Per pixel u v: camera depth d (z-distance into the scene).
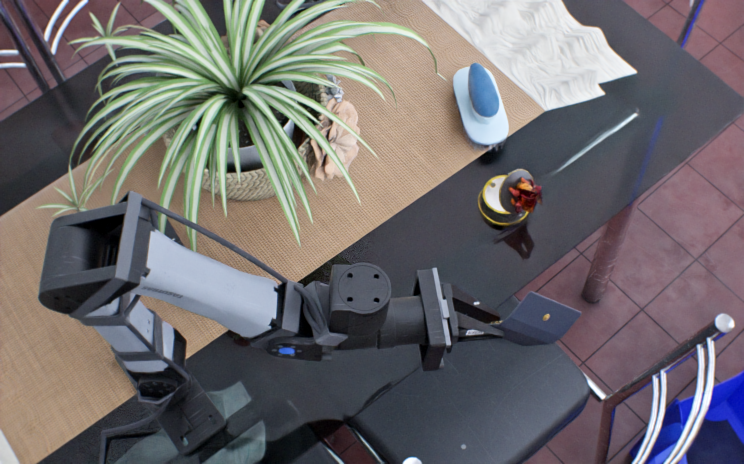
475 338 1.079
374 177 1.390
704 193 2.223
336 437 1.961
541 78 1.469
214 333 1.273
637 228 2.182
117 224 0.912
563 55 1.487
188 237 1.222
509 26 1.524
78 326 1.287
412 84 1.476
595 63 1.482
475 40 1.515
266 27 1.398
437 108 1.449
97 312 0.934
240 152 1.302
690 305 2.075
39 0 2.669
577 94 1.448
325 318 0.997
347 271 0.964
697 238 2.161
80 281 0.850
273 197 1.380
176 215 0.905
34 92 2.485
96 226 0.917
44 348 1.272
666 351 2.023
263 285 0.980
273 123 1.211
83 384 1.242
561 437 1.938
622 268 2.131
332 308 0.945
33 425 1.214
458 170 1.390
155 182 1.404
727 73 2.408
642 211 2.205
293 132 1.421
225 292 0.938
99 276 0.844
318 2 1.570
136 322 1.006
